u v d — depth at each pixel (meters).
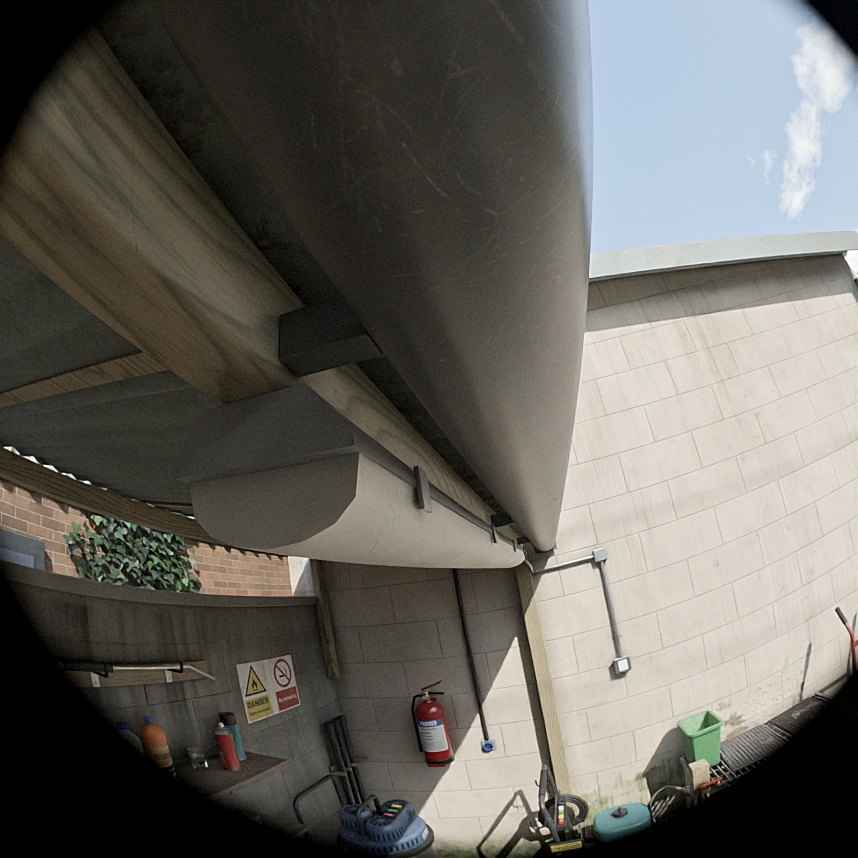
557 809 1.145
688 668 1.670
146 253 0.134
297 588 2.280
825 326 2.274
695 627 1.768
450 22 0.064
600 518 2.156
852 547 1.653
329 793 1.361
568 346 0.210
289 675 1.628
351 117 0.080
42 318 0.264
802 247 2.335
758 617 1.683
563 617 1.965
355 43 0.064
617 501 2.174
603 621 1.909
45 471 0.787
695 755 1.216
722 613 1.759
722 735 1.403
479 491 0.950
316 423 0.220
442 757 1.575
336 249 0.127
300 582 2.294
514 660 1.908
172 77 0.140
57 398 0.425
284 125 0.083
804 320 2.333
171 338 0.176
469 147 0.092
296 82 0.071
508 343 0.172
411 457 0.461
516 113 0.087
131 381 0.393
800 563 1.737
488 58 0.073
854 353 2.138
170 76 0.140
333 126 0.082
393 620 2.116
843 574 1.604
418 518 0.310
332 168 0.092
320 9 0.056
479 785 1.568
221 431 0.230
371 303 0.153
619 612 1.912
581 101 0.103
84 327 0.310
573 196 0.127
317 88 0.073
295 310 0.240
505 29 0.069
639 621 1.864
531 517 0.663
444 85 0.076
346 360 0.241
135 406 0.466
